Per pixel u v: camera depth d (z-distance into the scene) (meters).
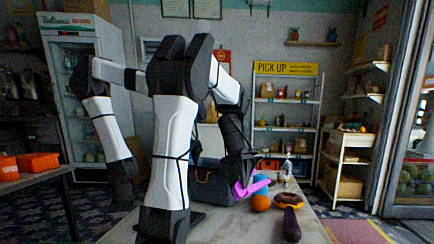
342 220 2.496
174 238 0.426
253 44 3.268
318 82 3.433
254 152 0.689
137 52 3.282
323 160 3.420
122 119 3.242
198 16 3.149
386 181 2.517
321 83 3.114
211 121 2.367
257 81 3.419
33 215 2.378
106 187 3.227
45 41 2.680
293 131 3.650
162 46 0.439
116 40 3.048
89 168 3.161
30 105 3.488
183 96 0.409
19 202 2.664
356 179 2.832
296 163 3.487
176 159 0.416
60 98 2.892
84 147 3.341
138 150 3.517
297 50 3.298
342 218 2.554
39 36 3.207
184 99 0.410
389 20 2.429
